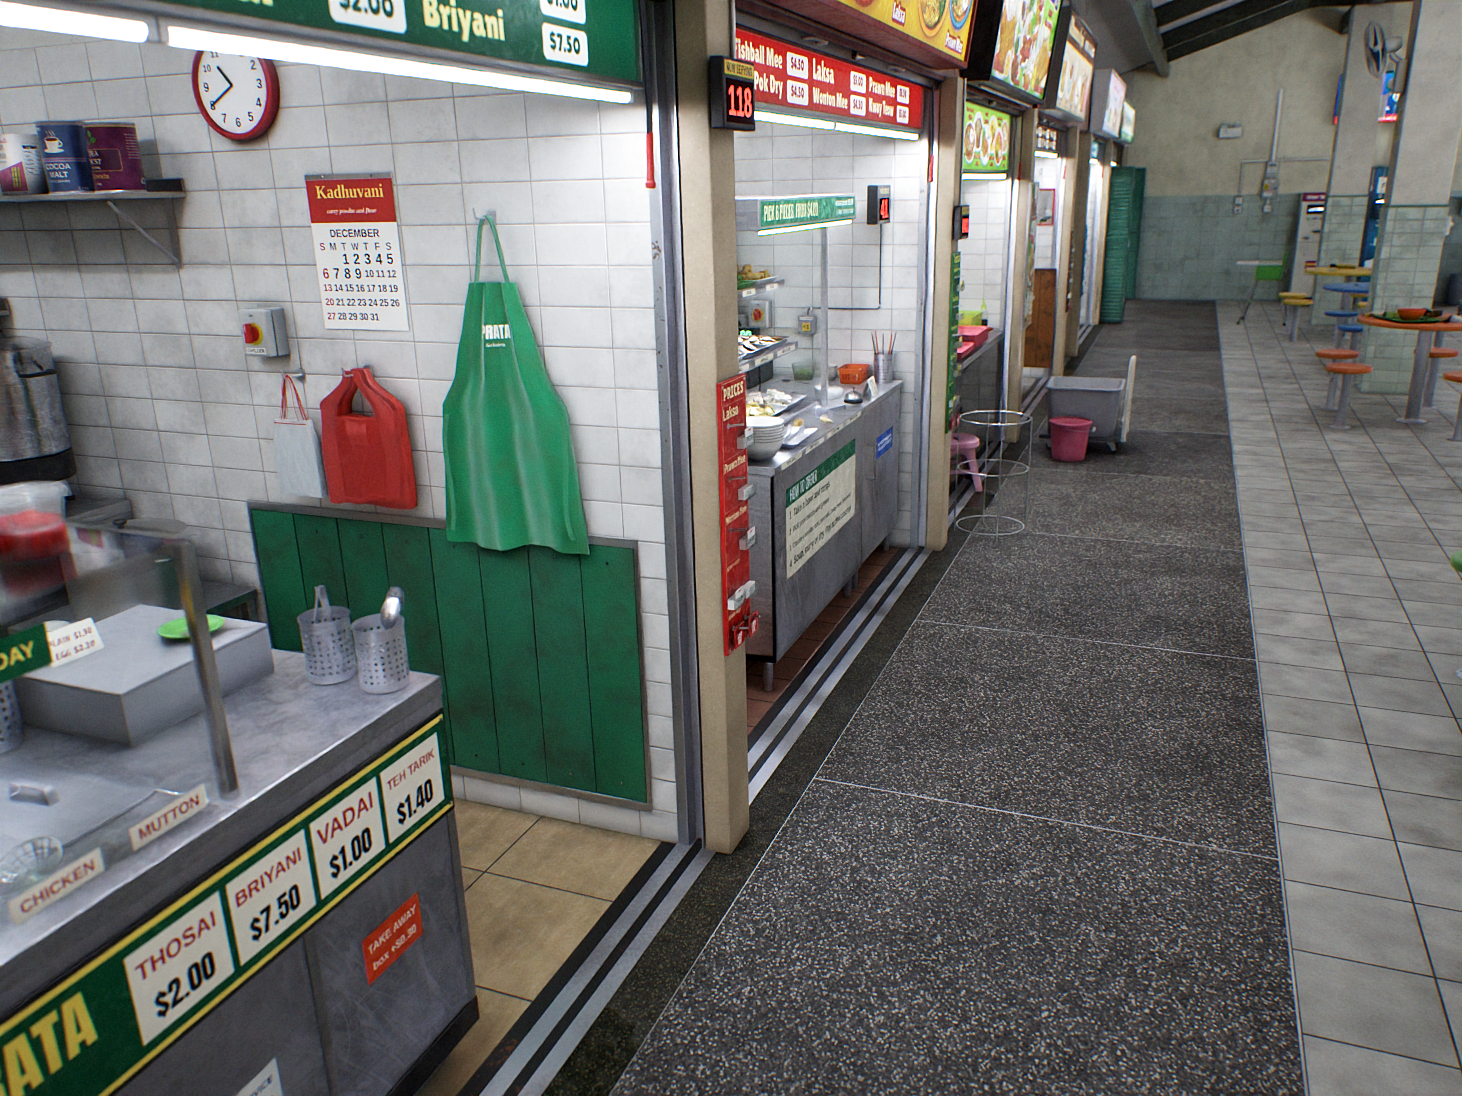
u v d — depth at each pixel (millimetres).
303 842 1814
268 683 2109
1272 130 15674
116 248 3273
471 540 3085
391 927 2063
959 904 2870
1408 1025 2427
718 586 2860
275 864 1759
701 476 2783
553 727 3196
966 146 6030
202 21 1408
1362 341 9524
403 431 3030
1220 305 15949
